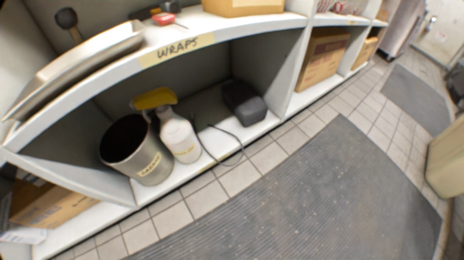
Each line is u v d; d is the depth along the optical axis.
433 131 0.660
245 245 0.409
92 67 0.125
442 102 0.912
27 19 0.110
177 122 0.333
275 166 0.581
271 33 0.371
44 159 0.132
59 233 0.263
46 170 0.129
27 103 0.081
